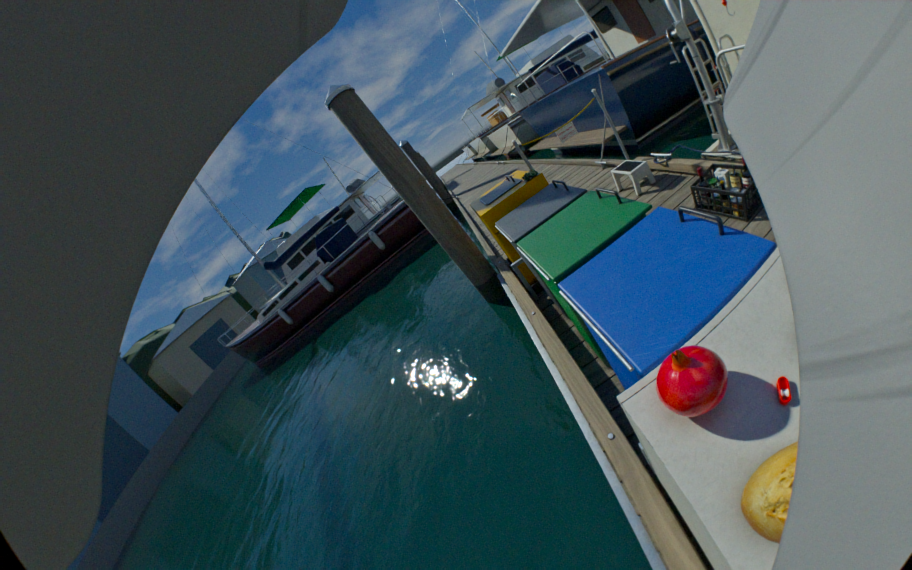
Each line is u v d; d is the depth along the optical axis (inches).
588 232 35.93
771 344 8.15
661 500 19.38
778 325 8.37
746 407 7.35
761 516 3.33
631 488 22.83
